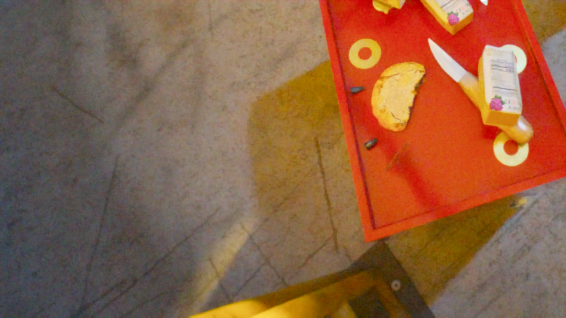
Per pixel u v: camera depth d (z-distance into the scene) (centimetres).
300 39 133.1
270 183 116.3
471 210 62.9
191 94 126.3
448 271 107.6
